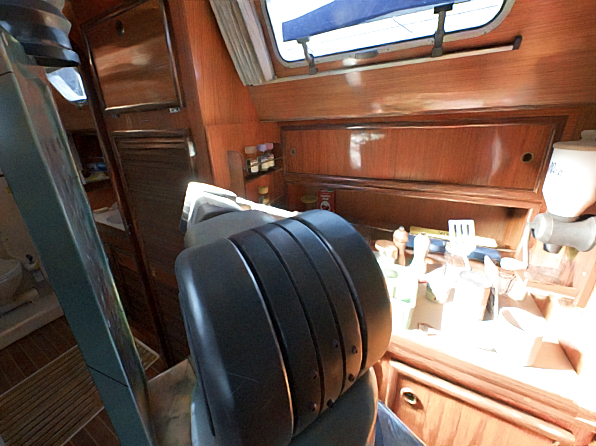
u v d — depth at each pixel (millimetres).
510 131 717
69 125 1857
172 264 1086
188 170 837
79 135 2255
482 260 859
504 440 532
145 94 821
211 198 362
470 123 726
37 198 111
